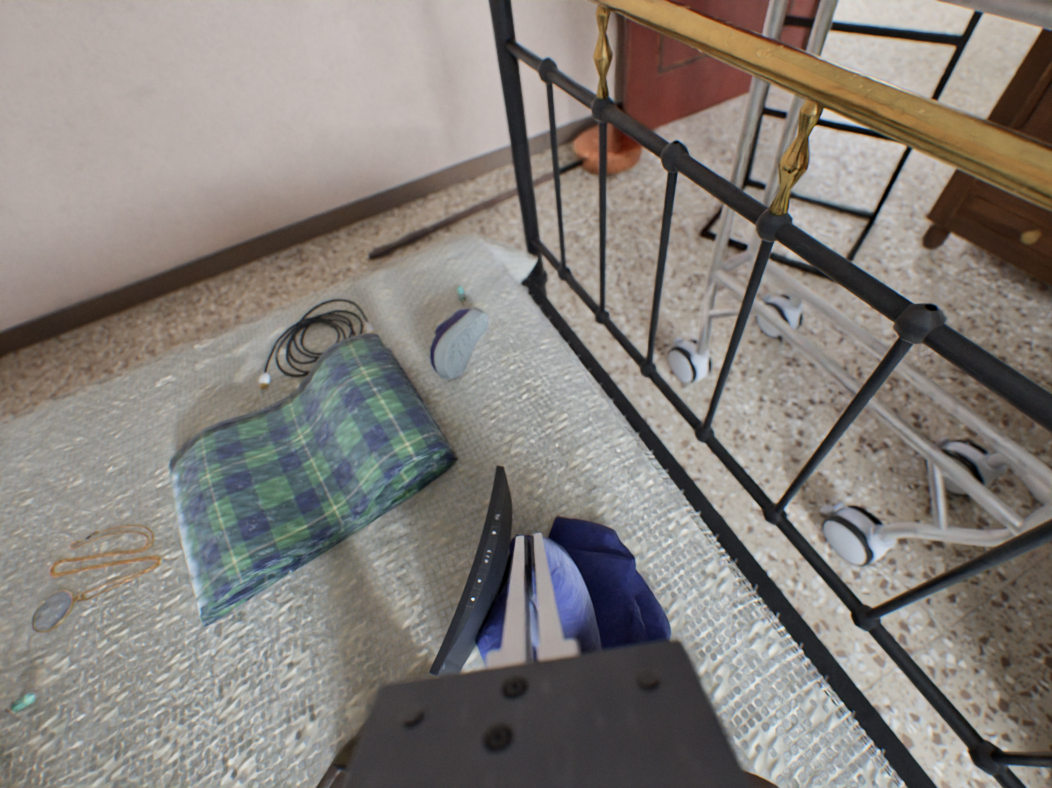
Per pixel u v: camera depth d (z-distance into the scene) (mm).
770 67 348
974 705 833
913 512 1033
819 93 323
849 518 944
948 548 984
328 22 1457
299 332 786
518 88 785
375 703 154
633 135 537
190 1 1295
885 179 1716
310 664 485
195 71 1395
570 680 152
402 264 849
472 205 1899
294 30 1434
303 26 1437
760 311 1060
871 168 1762
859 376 1247
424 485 576
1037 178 243
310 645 503
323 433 592
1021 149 247
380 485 531
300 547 526
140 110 1399
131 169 1482
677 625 471
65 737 477
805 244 395
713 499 1097
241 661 501
